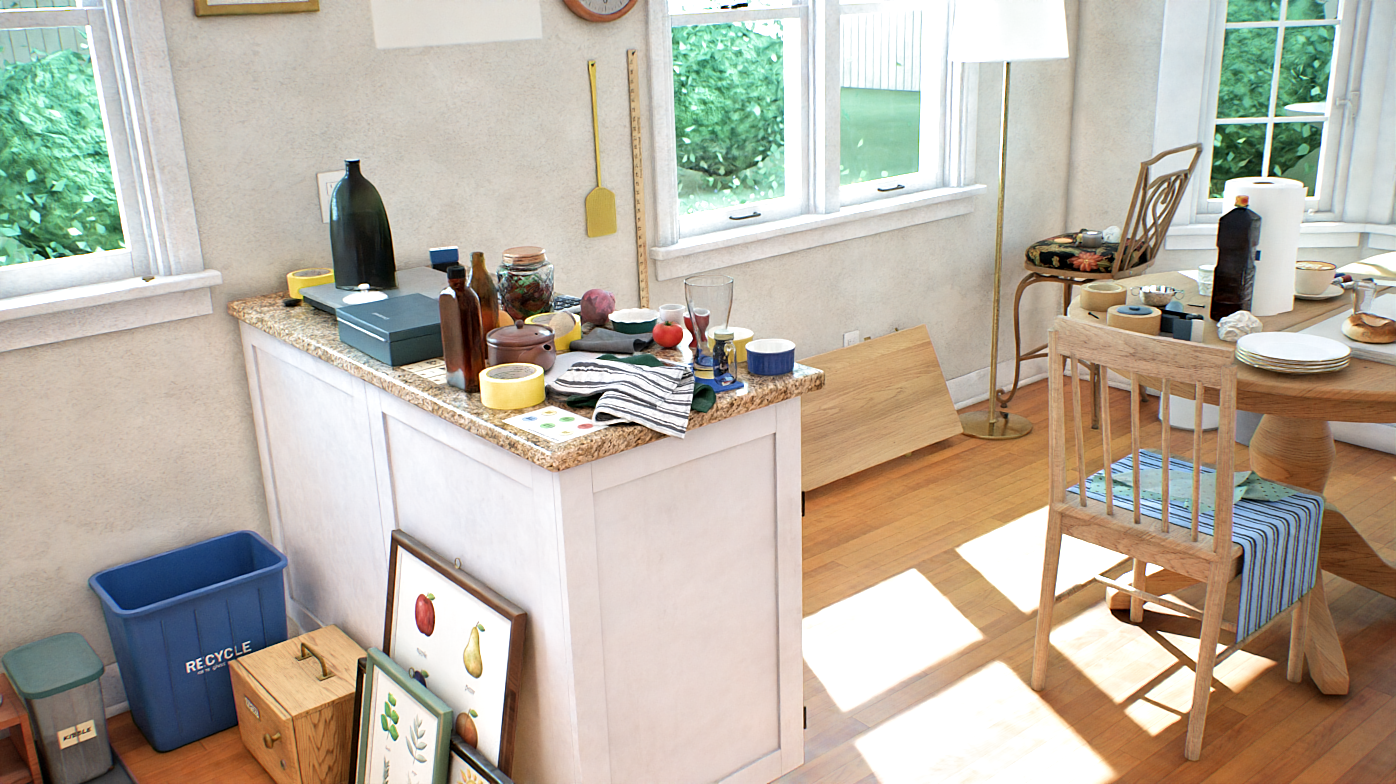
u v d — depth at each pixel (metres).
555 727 2.112
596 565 2.000
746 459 2.175
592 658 2.039
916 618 3.187
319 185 2.940
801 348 4.105
